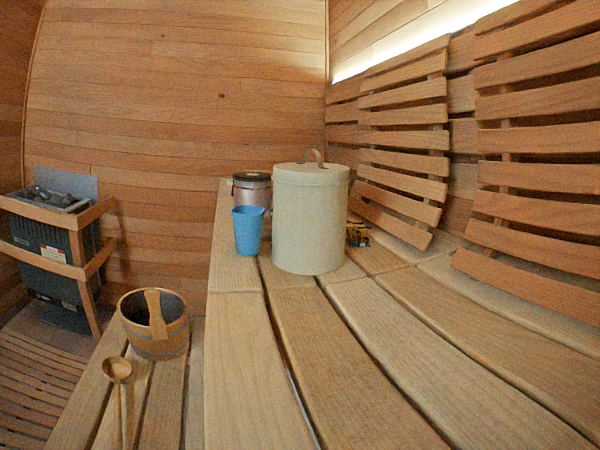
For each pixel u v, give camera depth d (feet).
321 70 5.018
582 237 0.723
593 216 0.547
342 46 4.444
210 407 0.367
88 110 3.884
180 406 0.931
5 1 2.675
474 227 1.193
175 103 4.296
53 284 2.352
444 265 1.277
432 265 1.308
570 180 0.728
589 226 0.547
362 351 0.669
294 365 0.615
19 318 1.765
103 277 3.364
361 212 2.326
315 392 0.469
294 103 4.790
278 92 4.754
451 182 1.913
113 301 3.308
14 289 2.071
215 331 0.778
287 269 1.374
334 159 4.411
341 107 4.015
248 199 2.524
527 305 0.634
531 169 0.962
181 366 1.445
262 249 1.676
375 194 2.298
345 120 3.842
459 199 1.790
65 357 1.569
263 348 0.703
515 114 1.095
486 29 1.378
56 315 2.397
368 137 2.655
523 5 1.114
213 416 0.331
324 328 0.839
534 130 0.973
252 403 0.410
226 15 4.757
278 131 4.640
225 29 4.709
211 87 4.488
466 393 0.316
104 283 3.339
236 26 4.766
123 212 3.753
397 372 0.519
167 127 4.199
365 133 2.719
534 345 0.379
